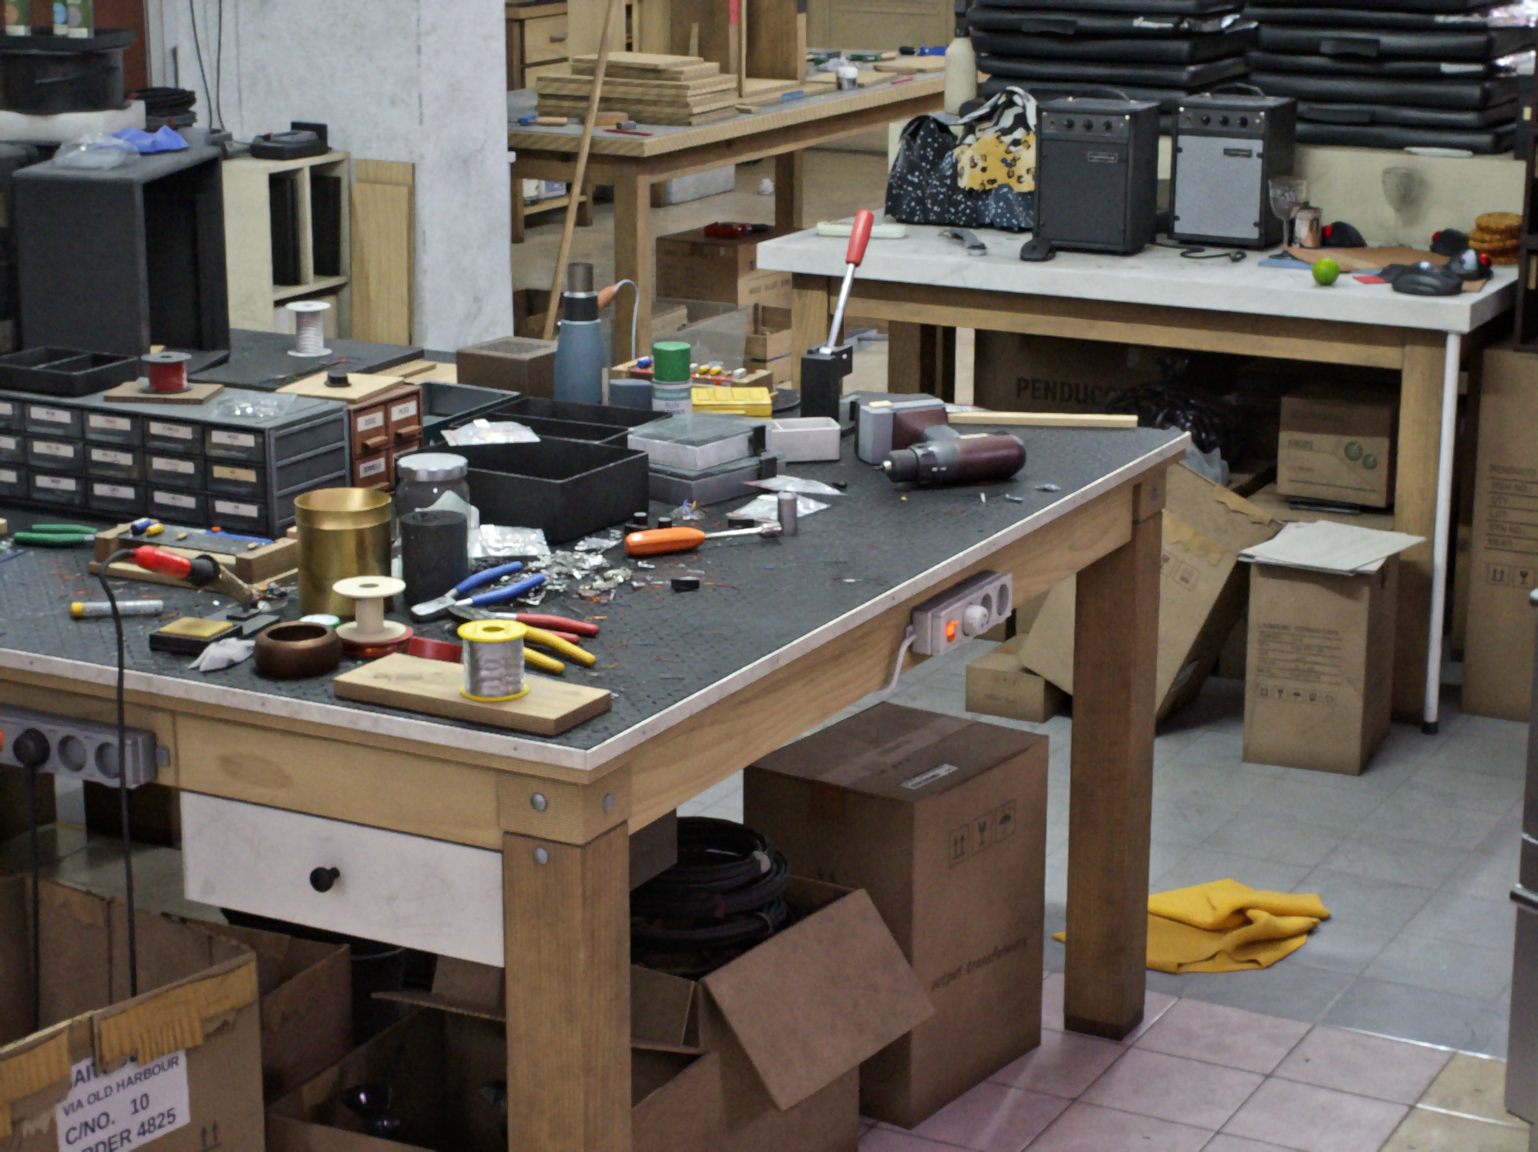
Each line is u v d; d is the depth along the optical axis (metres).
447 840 2.972
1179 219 6.003
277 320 6.667
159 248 4.584
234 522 3.581
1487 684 5.703
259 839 3.077
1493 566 5.646
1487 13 5.996
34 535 3.531
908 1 13.476
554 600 3.311
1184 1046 4.262
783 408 4.260
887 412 3.924
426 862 2.982
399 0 6.674
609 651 3.124
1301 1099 4.097
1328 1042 4.278
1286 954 4.582
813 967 3.693
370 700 2.953
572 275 4.045
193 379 4.297
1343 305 5.498
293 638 3.104
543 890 2.905
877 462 3.940
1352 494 5.845
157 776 3.117
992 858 4.074
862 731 4.166
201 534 3.429
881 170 13.158
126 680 3.061
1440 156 6.013
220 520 3.590
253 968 3.137
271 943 3.859
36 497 3.718
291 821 3.052
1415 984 4.480
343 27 6.760
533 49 11.066
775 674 3.138
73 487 3.683
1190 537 5.441
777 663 3.130
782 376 8.710
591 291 4.056
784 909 3.774
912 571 3.432
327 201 6.819
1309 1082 4.149
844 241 6.066
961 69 6.657
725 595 3.333
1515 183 5.936
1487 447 5.600
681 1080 3.374
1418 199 6.033
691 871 3.649
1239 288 5.584
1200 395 6.122
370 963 4.074
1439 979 4.499
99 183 4.231
